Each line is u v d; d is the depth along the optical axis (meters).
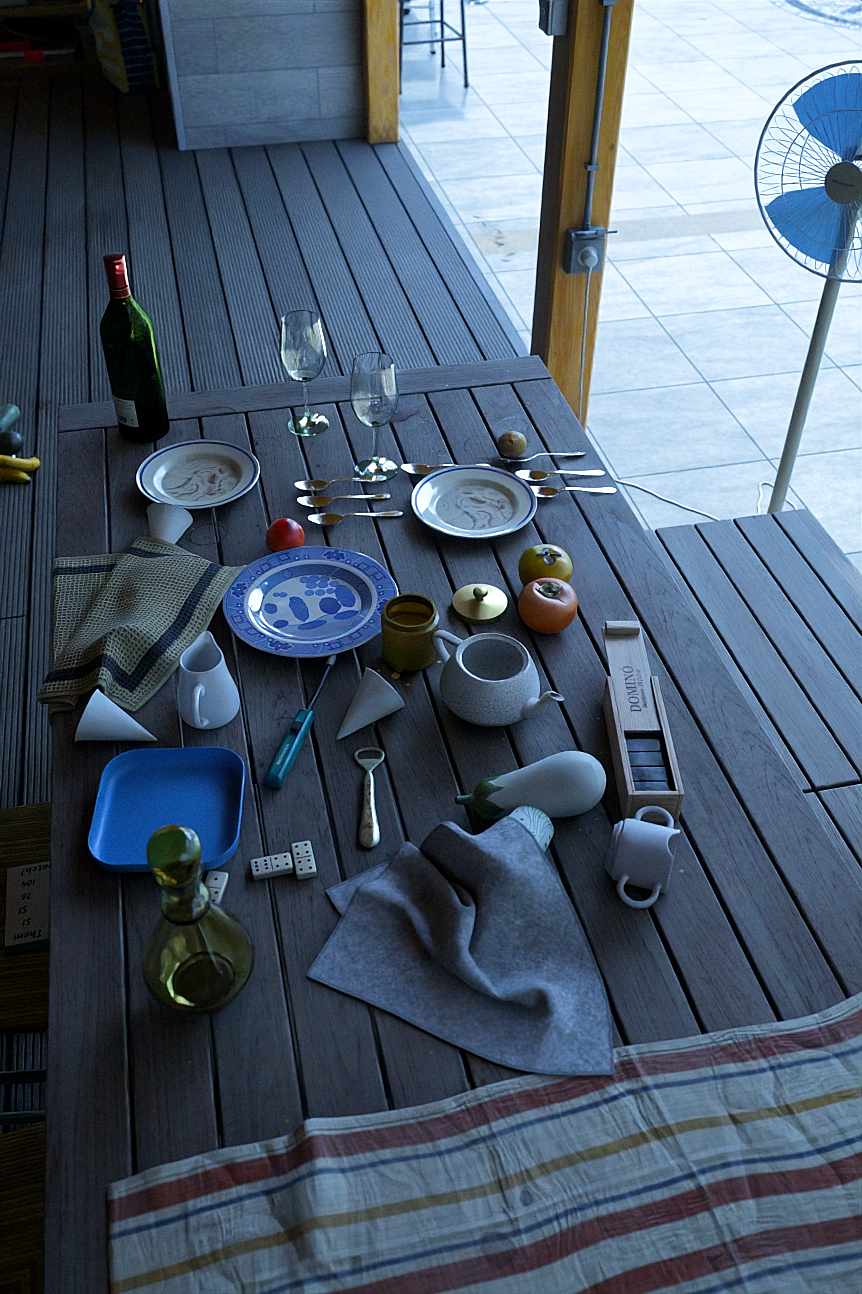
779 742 1.889
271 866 1.320
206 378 3.643
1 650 2.710
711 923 1.280
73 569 1.728
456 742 1.479
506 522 1.805
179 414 2.060
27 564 2.948
